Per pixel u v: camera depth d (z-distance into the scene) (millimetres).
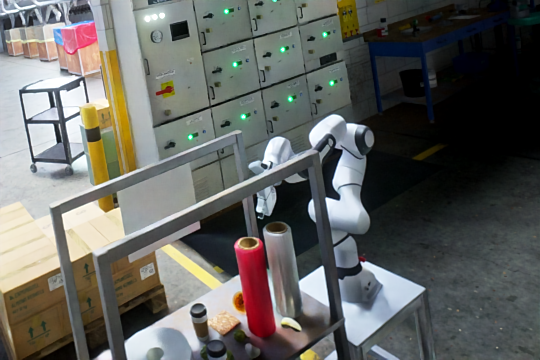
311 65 4601
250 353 1538
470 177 3844
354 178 2013
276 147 1867
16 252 2952
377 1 5748
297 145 4490
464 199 3549
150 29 3772
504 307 2489
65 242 1605
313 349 2455
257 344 1604
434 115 5305
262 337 1631
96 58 12886
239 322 1713
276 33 4398
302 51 4554
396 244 3176
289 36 4472
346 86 4826
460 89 5377
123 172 4272
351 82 5518
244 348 1598
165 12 3841
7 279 2666
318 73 4643
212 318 1751
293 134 4469
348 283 1964
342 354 1650
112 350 1256
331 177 4298
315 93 4617
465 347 2296
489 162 4026
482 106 5296
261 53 4307
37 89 5704
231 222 3856
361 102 5592
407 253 3063
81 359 1622
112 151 4482
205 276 3228
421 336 1976
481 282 2693
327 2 4725
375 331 1796
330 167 4503
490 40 6936
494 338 2315
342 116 4788
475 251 2959
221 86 4088
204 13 4021
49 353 2636
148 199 1798
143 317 2943
